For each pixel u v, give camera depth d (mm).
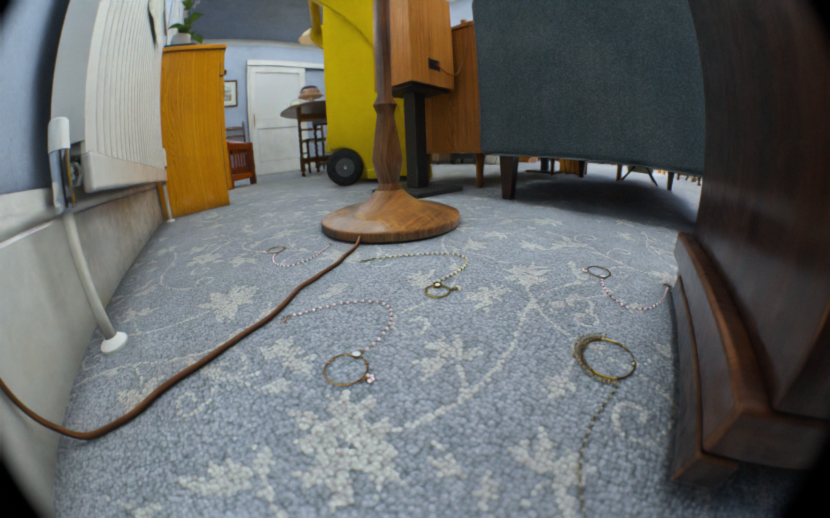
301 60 4197
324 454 114
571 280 294
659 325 184
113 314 209
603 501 67
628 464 81
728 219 113
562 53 521
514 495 86
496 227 527
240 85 3574
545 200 808
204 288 301
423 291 296
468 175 1706
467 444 120
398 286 309
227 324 229
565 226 517
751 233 75
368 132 1349
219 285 311
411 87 826
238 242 499
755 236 70
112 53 157
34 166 86
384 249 431
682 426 73
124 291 270
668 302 214
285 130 4346
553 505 75
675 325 177
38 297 76
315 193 1169
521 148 698
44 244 98
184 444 97
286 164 4510
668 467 67
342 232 465
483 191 1004
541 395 147
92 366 121
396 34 756
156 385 134
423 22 744
